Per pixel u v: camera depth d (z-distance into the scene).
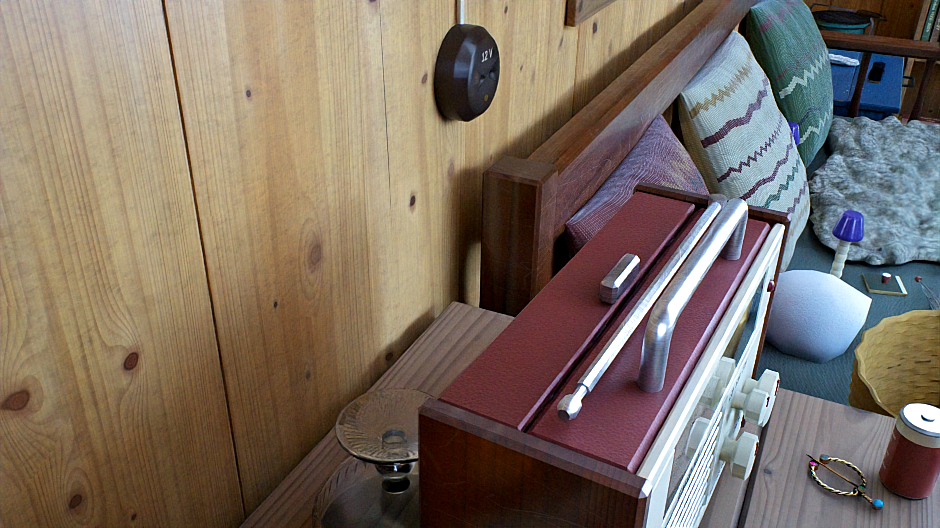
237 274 0.525
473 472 0.371
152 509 0.498
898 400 1.097
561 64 1.002
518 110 0.906
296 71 0.530
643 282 0.482
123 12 0.398
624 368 0.406
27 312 0.386
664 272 0.466
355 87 0.597
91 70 0.389
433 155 0.738
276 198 0.541
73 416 0.426
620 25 1.204
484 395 0.384
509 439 0.354
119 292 0.435
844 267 1.510
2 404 0.385
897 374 1.089
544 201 0.774
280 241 0.555
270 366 0.578
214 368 0.522
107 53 0.395
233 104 0.483
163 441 0.493
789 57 1.860
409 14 0.644
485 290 0.834
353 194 0.628
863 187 1.777
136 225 0.435
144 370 0.465
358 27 0.594
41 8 0.358
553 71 0.982
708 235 0.441
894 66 2.645
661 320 0.377
